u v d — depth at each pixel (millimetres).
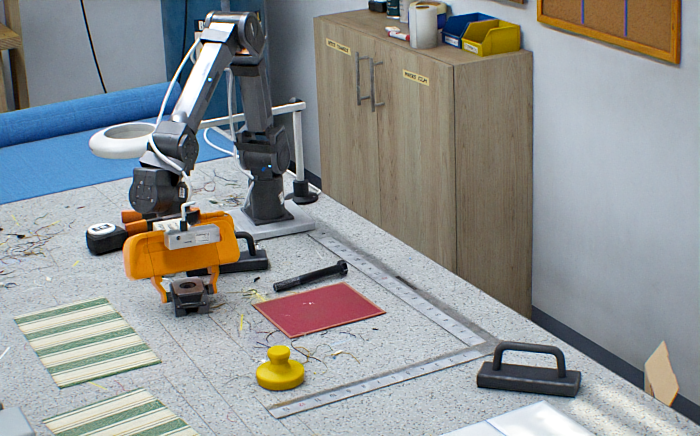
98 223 2584
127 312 2177
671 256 3344
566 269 3800
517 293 3963
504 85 3703
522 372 1868
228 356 2010
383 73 3936
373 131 4075
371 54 3979
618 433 1733
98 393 1909
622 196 3485
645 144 3348
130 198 2118
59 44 4972
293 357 1998
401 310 2140
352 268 2314
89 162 2956
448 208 3754
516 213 3866
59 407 1870
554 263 3851
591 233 3650
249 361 1991
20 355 2036
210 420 1823
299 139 2608
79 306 2204
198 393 1899
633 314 3546
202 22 4737
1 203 2721
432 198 3826
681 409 3423
